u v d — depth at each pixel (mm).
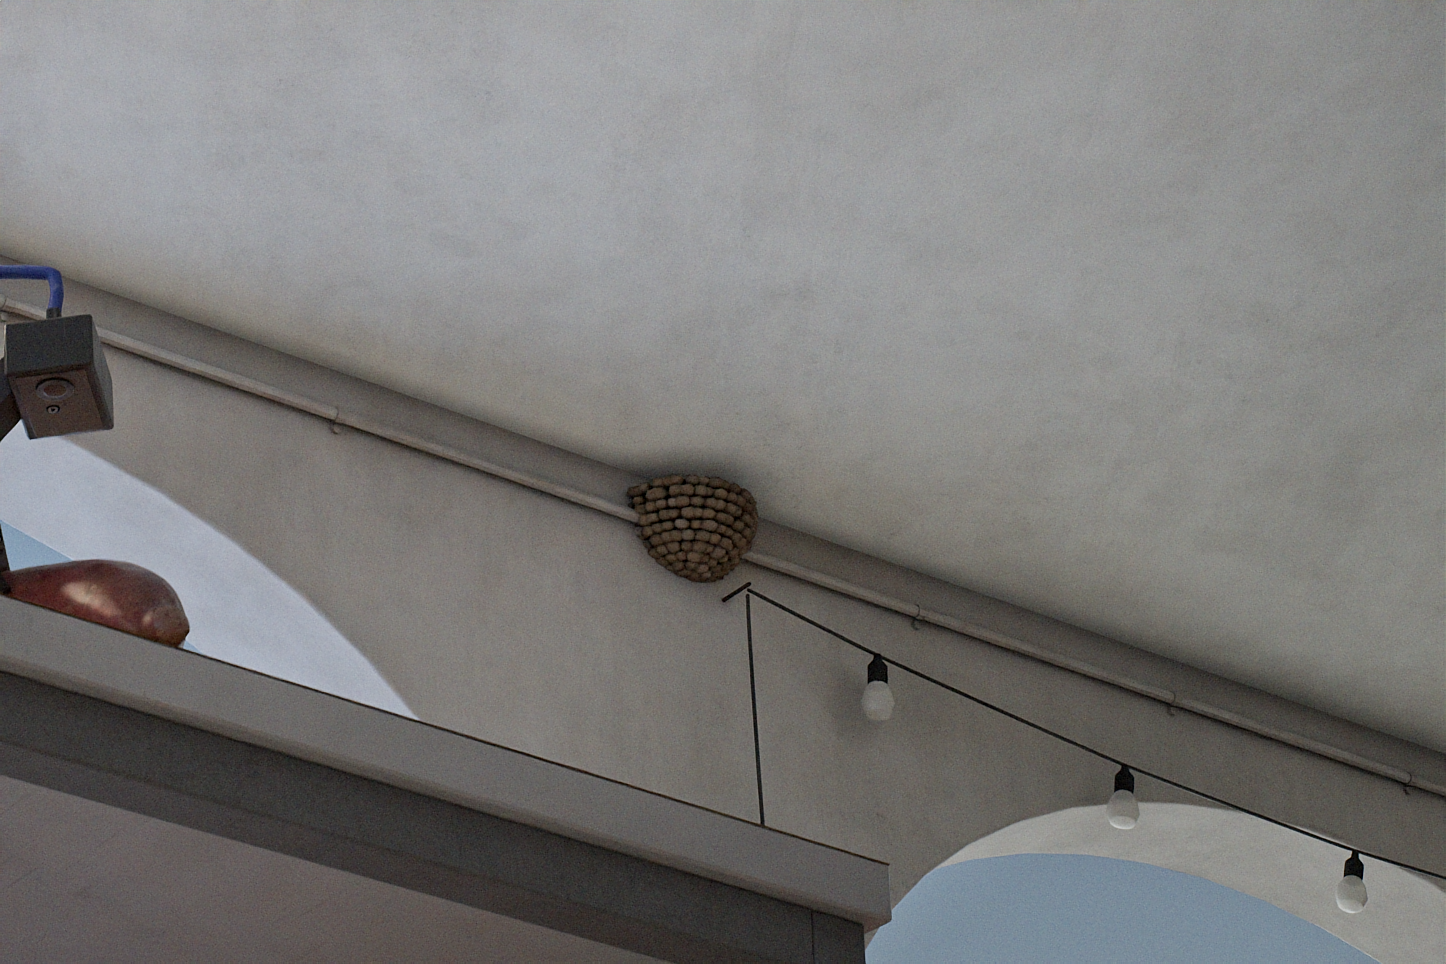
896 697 4429
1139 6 3543
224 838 1582
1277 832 4744
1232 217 3858
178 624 1546
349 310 4075
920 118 3718
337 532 4061
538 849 1555
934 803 4369
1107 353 4104
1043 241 3909
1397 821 4848
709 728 4224
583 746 4099
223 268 4008
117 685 1460
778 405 4227
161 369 4041
